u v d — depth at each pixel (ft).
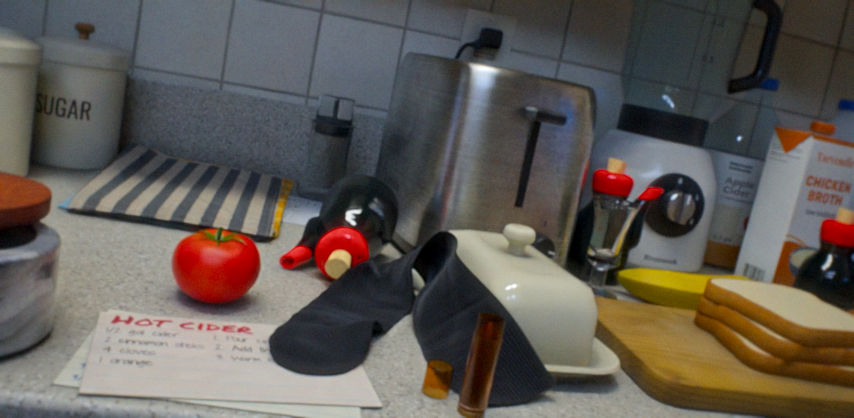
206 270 1.533
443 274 1.656
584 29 3.286
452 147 2.145
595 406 1.477
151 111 2.964
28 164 2.385
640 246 2.667
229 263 1.548
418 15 3.140
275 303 1.701
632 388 1.606
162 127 2.986
